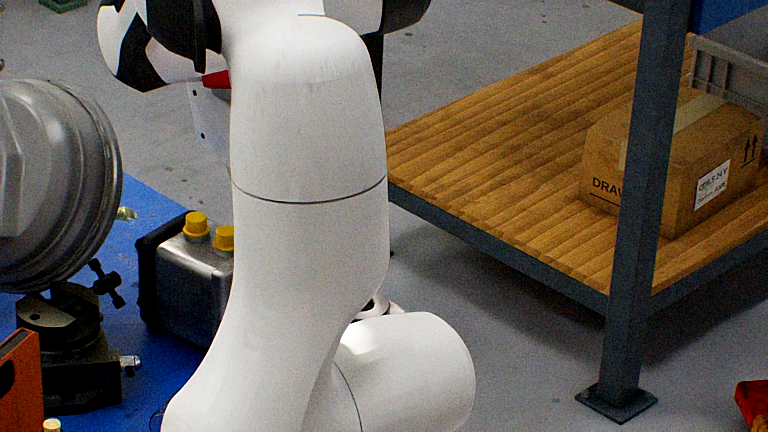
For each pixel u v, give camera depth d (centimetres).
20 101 186.6
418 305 345.1
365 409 140.4
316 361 135.6
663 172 298.4
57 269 188.9
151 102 407.3
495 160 345.8
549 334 338.8
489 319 342.1
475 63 428.6
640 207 299.5
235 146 132.8
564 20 449.3
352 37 131.1
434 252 360.5
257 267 134.8
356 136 130.8
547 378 327.5
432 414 143.7
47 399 185.7
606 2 458.7
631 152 296.7
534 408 320.1
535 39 440.1
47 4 444.2
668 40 284.0
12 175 184.6
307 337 135.1
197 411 136.7
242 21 132.3
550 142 352.3
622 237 304.6
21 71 417.2
